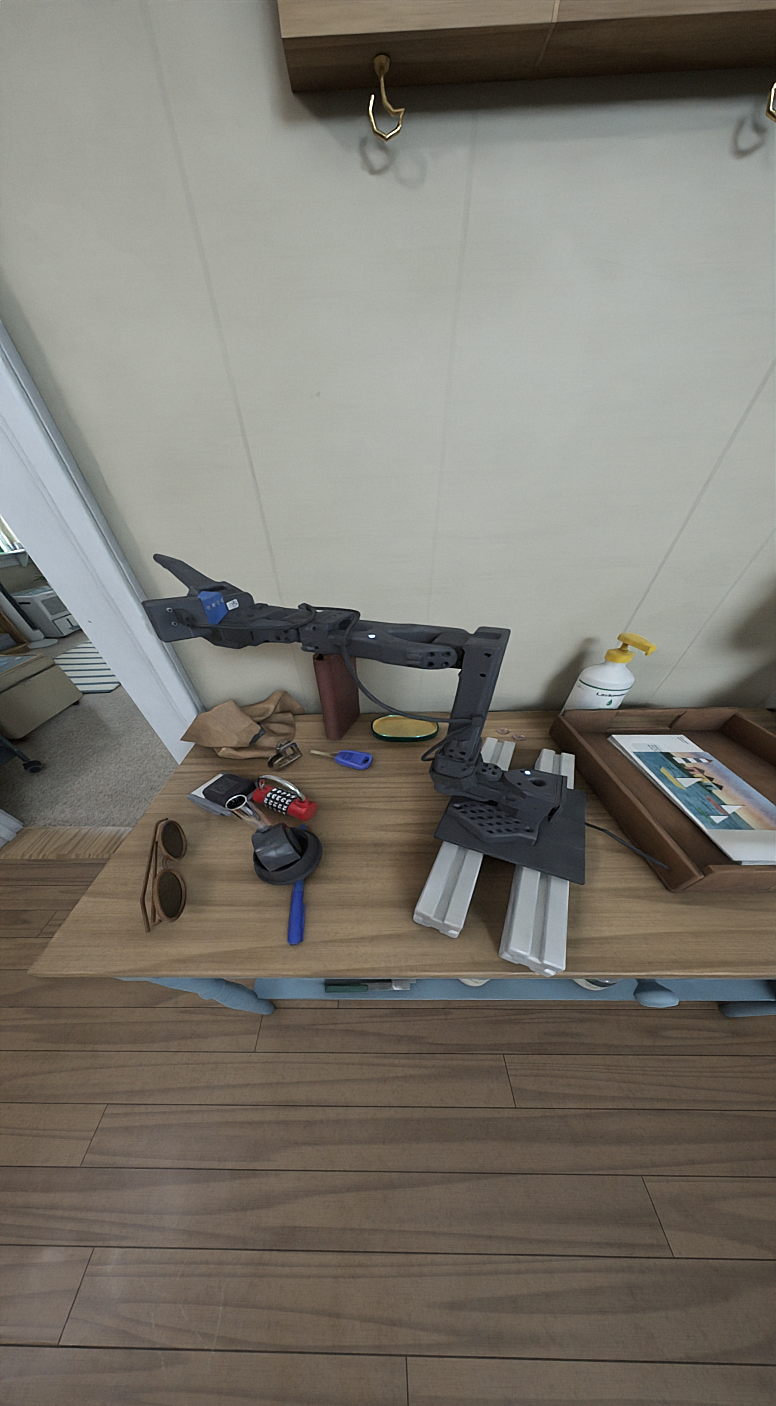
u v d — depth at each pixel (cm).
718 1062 71.5
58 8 22.0
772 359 32.9
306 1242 55.2
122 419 36.2
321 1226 56.4
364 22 20.7
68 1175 61.3
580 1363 47.0
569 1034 75.8
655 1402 44.9
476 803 37.2
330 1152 62.8
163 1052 74.8
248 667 59.4
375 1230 55.9
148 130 24.9
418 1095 68.5
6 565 302.2
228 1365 47.4
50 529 42.3
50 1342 49.0
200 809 44.6
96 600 48.9
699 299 30.3
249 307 30.8
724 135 24.9
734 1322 49.1
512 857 33.2
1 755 144.7
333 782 48.4
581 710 53.2
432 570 47.4
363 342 32.2
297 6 20.4
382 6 20.4
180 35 22.6
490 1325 49.3
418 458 38.5
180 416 36.1
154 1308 50.9
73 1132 65.5
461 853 34.9
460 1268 53.0
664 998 30.7
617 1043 74.3
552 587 49.0
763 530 43.6
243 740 51.9
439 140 25.1
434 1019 78.5
